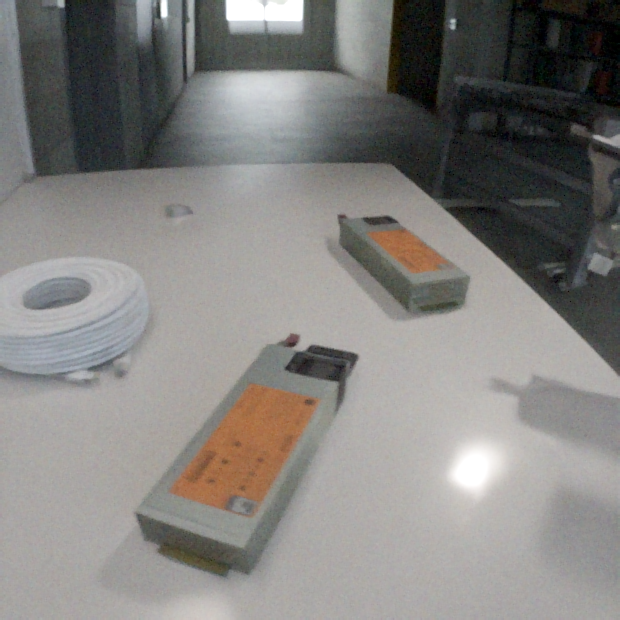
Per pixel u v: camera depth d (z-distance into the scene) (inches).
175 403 16.72
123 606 10.24
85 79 102.83
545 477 14.19
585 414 16.64
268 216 31.55
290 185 37.13
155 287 23.44
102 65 102.87
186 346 19.54
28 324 16.61
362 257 25.68
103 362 18.42
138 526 12.36
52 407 16.11
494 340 20.57
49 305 20.62
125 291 18.71
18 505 12.47
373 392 17.60
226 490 11.87
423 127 198.90
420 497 13.64
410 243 24.94
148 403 16.64
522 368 18.95
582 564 11.41
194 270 25.02
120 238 28.20
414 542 12.30
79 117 107.51
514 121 81.41
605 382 18.20
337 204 33.86
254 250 27.20
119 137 113.71
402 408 16.92
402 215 32.55
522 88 100.64
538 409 16.90
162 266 25.30
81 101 105.50
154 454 14.68
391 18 269.91
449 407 16.99
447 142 103.89
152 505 11.31
